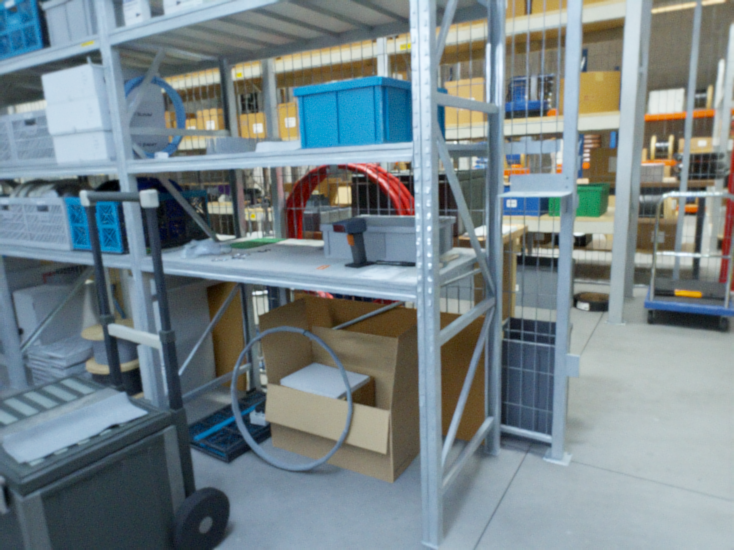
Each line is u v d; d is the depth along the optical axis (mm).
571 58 1652
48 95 2136
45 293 2999
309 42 2085
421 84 1280
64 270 3773
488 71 1729
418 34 1254
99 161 2055
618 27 3691
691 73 3619
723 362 2763
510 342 2031
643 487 1773
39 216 2370
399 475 1896
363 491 1820
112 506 1341
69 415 1385
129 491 1373
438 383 1448
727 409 2270
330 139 1455
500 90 1721
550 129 3415
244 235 2497
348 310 2327
